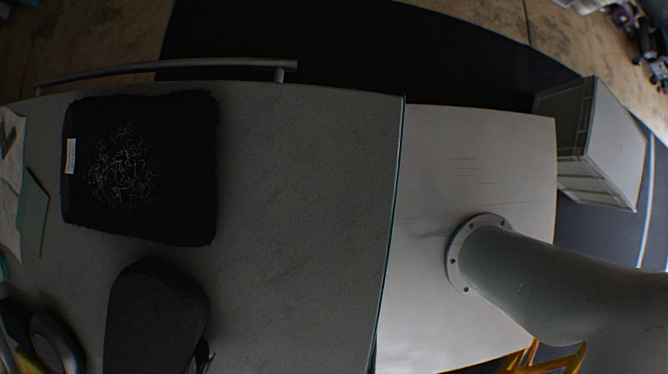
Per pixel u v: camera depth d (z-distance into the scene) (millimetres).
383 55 1067
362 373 238
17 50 902
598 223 1198
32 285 212
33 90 959
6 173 197
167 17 1001
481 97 1101
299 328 231
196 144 188
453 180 338
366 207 225
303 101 216
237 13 1019
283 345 232
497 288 240
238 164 217
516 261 227
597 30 1107
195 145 188
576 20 1095
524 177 344
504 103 1108
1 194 197
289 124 217
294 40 1045
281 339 231
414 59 1074
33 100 195
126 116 177
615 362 84
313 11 1037
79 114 175
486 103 1104
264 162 218
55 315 217
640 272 102
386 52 1067
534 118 338
